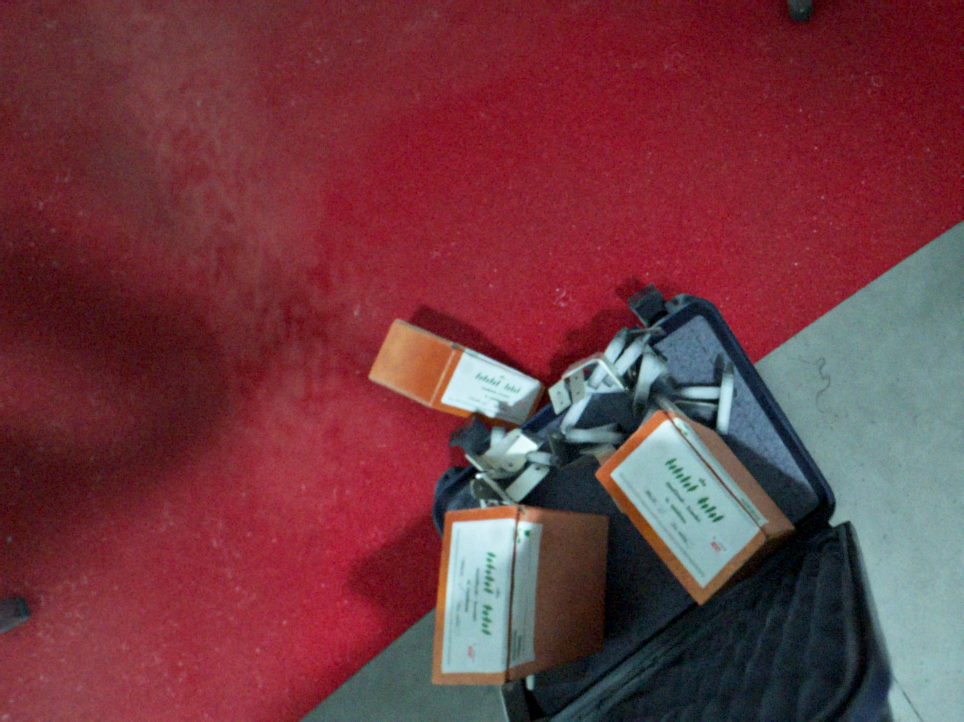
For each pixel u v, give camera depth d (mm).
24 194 668
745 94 715
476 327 646
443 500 475
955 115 717
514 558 347
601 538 454
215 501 595
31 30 719
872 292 668
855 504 622
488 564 342
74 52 715
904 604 604
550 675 424
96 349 627
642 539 471
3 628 555
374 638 575
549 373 638
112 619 564
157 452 604
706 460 353
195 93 708
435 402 478
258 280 652
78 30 723
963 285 673
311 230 667
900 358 654
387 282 655
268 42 729
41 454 599
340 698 562
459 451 618
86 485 593
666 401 449
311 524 595
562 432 474
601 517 456
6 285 641
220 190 677
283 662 565
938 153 705
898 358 654
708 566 342
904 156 703
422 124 701
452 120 702
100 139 689
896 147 705
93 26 725
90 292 643
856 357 653
